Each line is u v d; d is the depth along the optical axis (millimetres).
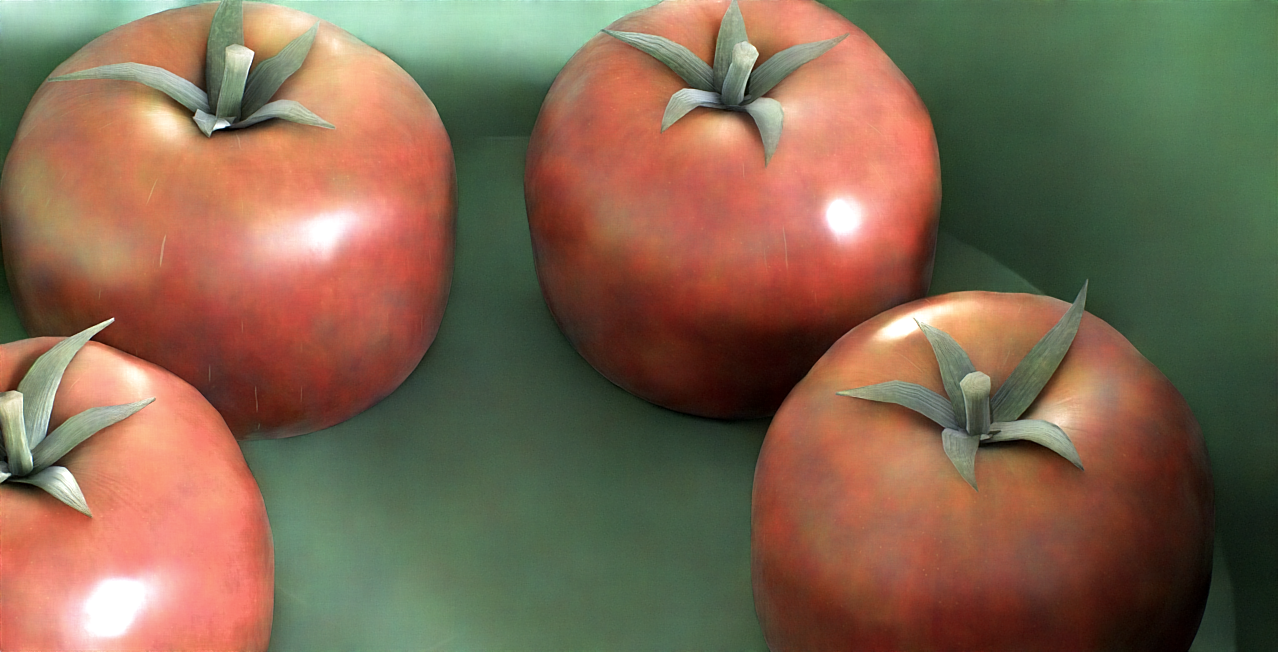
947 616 293
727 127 350
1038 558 291
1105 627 293
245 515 305
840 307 349
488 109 425
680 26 368
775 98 358
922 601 293
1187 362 366
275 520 354
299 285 341
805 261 344
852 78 358
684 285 346
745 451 366
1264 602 330
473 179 419
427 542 351
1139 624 297
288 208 339
